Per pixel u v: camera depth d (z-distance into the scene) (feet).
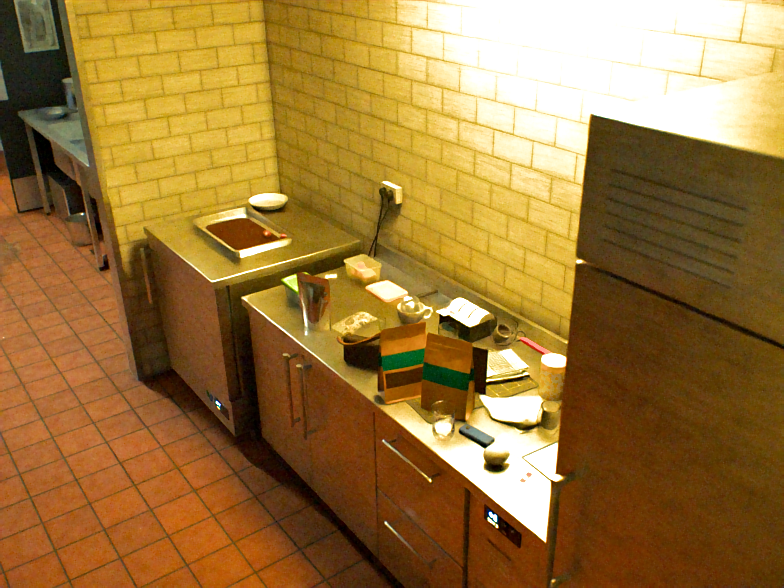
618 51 7.589
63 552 10.432
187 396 13.702
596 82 7.902
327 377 9.436
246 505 11.195
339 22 11.339
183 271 11.797
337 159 12.468
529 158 8.959
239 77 13.226
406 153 10.888
